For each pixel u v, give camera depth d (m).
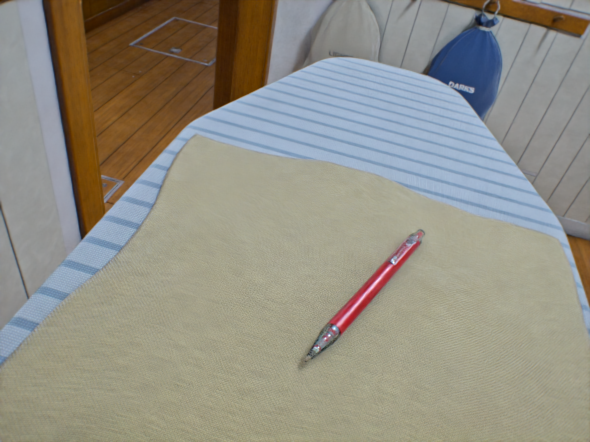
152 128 2.068
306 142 0.417
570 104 1.680
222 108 0.437
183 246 0.292
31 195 0.597
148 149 1.943
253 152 0.388
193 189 0.339
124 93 2.259
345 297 0.286
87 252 0.278
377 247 0.325
